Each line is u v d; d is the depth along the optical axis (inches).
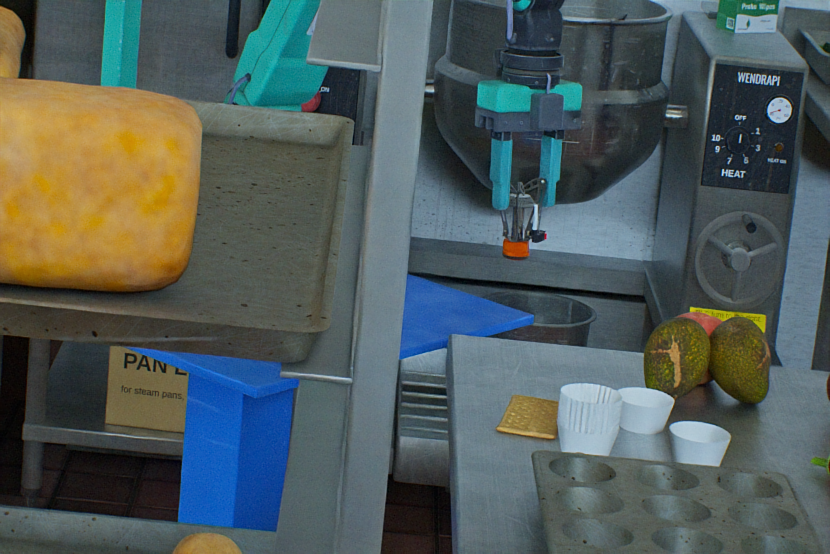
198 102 84.07
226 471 122.95
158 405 181.64
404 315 122.28
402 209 58.51
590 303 203.19
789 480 94.90
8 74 71.28
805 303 208.44
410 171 58.28
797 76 178.79
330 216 72.17
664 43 185.08
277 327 59.37
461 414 102.88
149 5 171.10
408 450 181.89
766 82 178.90
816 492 98.04
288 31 115.59
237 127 84.07
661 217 199.49
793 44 201.06
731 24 189.37
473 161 184.66
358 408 59.72
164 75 172.30
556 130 102.56
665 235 195.81
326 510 72.31
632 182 205.93
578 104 103.85
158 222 62.80
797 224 206.77
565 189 183.75
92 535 87.88
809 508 96.13
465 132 182.73
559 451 95.38
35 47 171.93
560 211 206.56
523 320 124.10
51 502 188.24
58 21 171.39
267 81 117.32
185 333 59.68
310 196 76.83
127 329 59.67
